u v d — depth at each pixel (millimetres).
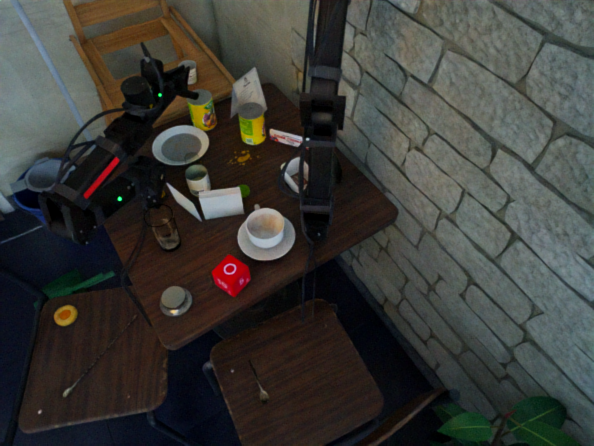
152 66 1026
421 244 1281
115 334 1323
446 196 1088
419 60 968
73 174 953
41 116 1929
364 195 1243
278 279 1091
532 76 749
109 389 1231
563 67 697
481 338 1225
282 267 1110
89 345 1305
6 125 1881
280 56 1591
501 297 1077
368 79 1166
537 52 728
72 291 1845
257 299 1071
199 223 1193
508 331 1106
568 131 746
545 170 810
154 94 1074
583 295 862
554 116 756
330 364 1263
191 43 1677
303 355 1279
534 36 718
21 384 1258
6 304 1886
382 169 1294
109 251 2033
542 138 790
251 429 1166
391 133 1181
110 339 1315
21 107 1860
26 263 2002
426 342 1560
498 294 1082
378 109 1195
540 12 693
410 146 1143
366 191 1252
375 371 1701
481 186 967
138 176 1103
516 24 737
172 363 1729
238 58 1979
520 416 1019
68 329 1335
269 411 1192
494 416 1352
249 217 1114
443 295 1297
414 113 1064
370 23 1058
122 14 1702
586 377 948
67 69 1847
